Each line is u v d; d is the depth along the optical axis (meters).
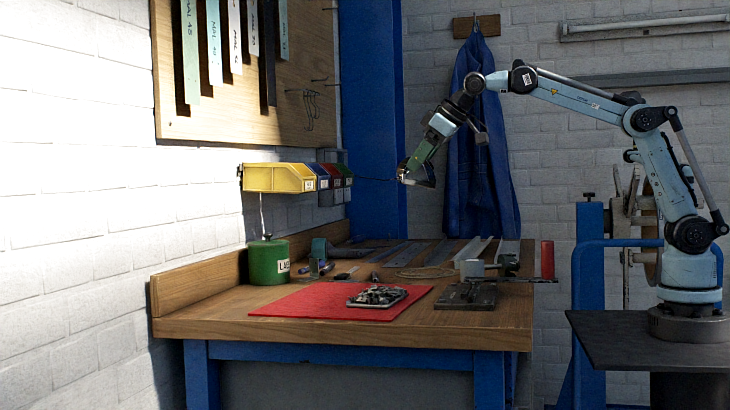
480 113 2.693
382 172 2.479
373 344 1.142
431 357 1.165
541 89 1.388
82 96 1.091
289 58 1.954
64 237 1.040
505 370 1.195
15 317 0.941
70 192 1.059
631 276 2.737
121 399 1.173
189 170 1.421
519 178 2.821
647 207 2.205
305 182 1.634
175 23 1.340
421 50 2.894
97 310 1.116
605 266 2.757
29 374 0.963
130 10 1.221
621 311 1.581
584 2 2.716
